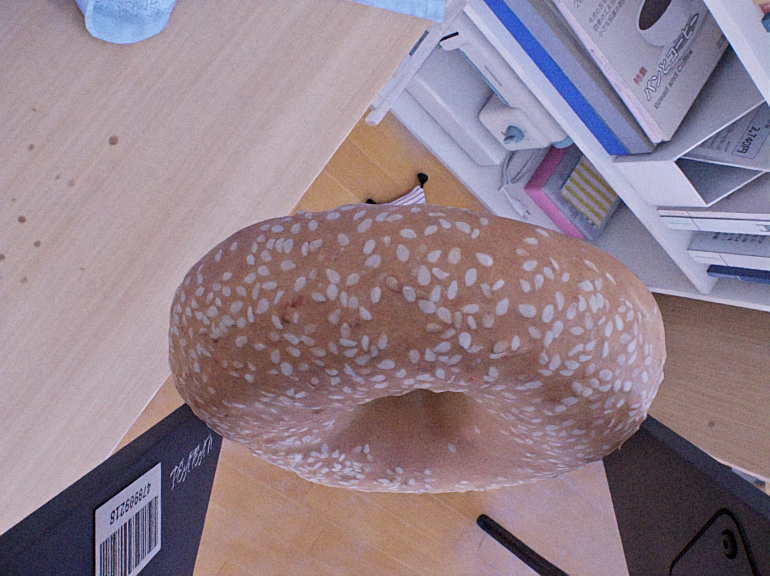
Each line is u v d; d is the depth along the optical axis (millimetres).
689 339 1190
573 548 1604
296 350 86
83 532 79
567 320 84
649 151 891
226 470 1177
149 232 256
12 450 244
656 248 1244
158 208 256
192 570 121
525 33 827
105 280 251
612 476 129
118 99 244
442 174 1292
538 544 1549
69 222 242
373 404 125
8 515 247
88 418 255
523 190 1366
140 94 247
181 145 256
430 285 81
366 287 82
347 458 127
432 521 1400
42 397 247
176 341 101
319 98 279
